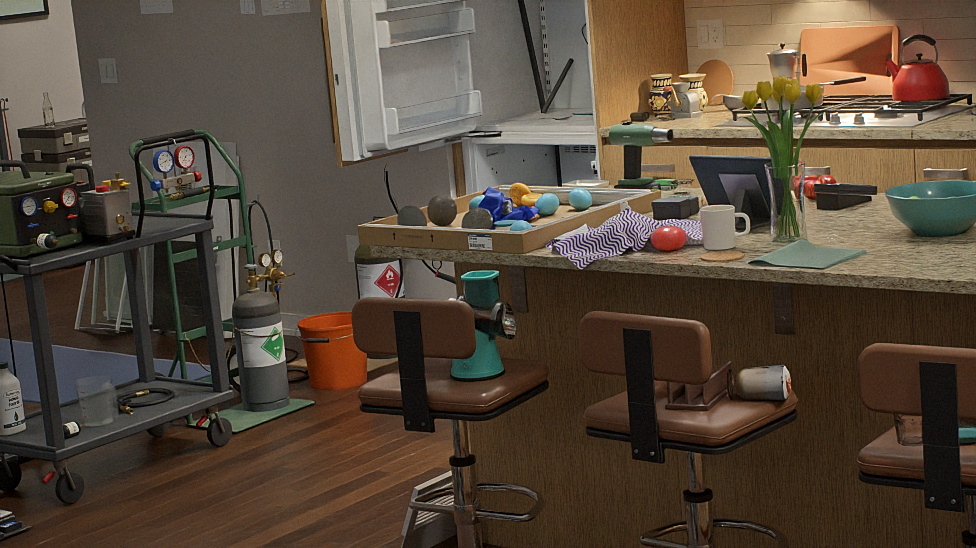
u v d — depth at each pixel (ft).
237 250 26.507
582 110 24.613
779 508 14.979
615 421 13.203
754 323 14.763
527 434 16.474
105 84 27.916
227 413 22.314
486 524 17.004
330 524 17.990
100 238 19.429
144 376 21.601
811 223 15.053
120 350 26.435
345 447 20.567
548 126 23.267
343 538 17.549
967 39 21.626
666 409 13.184
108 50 27.715
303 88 25.389
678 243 14.341
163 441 21.476
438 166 24.173
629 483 15.876
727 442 12.723
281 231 26.232
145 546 17.835
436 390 14.333
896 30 22.107
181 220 20.648
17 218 18.807
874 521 14.458
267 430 21.546
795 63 22.202
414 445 20.406
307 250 25.989
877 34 22.262
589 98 24.811
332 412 22.081
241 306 22.059
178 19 26.640
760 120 21.768
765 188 15.121
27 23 34.223
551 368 16.148
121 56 27.563
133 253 21.328
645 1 23.194
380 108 21.931
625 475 15.885
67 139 33.174
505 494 16.784
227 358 22.106
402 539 17.372
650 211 16.284
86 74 28.138
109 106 27.964
